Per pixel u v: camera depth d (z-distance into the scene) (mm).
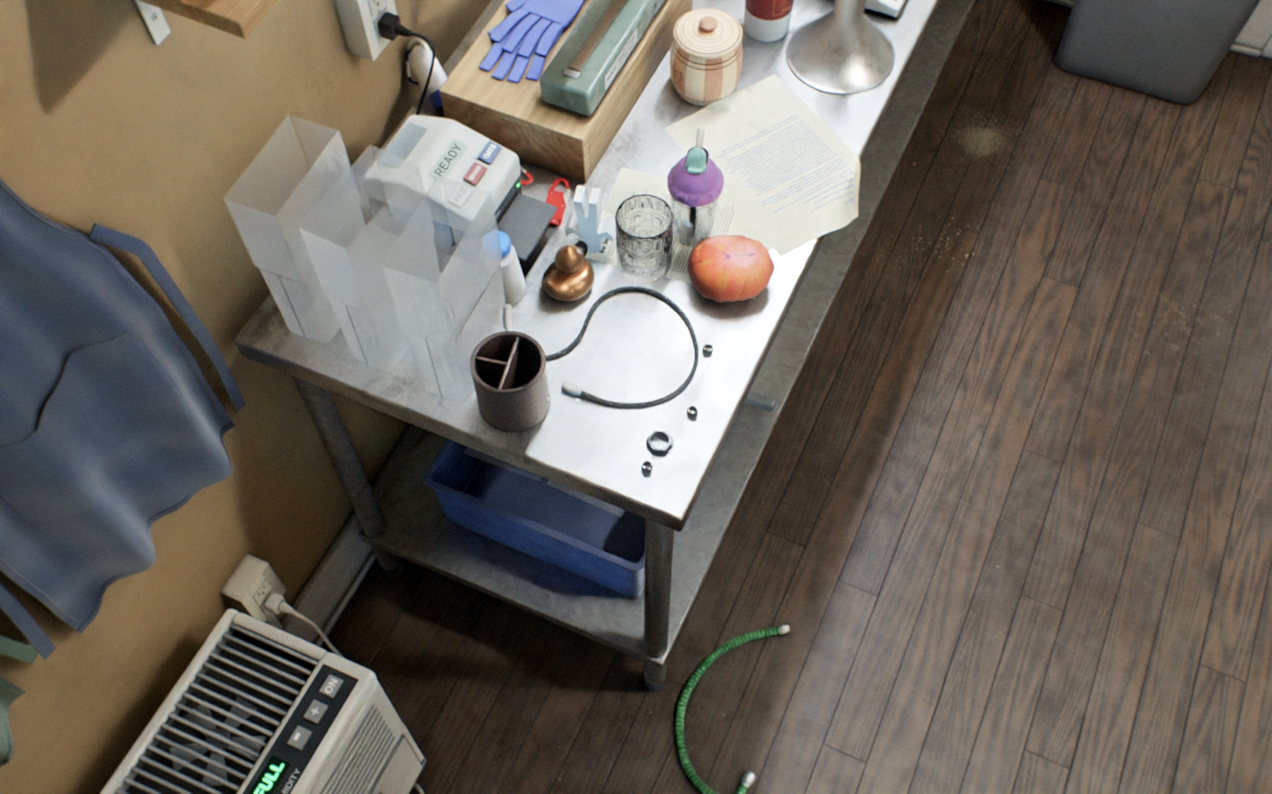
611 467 1560
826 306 2501
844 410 2606
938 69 2849
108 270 1385
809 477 2522
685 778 2206
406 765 2079
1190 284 2783
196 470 1657
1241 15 2807
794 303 2505
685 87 1852
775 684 2296
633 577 2071
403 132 1692
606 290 1705
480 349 1539
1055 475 2530
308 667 1802
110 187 1369
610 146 1842
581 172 1785
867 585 2400
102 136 1329
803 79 1910
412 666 2309
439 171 1640
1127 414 2606
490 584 2181
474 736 2242
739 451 2325
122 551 1551
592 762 2220
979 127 3027
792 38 1956
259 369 1799
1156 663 2327
